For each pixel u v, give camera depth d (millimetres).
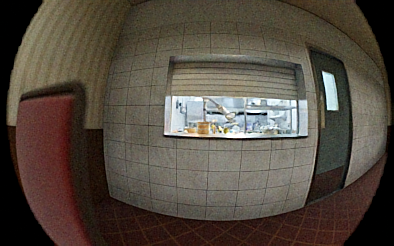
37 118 96
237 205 1080
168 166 1185
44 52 378
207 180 1136
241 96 1385
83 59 895
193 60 1359
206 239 795
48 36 355
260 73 1343
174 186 1164
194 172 1155
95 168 1092
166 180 1177
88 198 111
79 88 127
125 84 1305
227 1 1261
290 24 1147
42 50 346
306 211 860
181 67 1436
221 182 1120
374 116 769
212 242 752
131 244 587
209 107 9273
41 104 102
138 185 1205
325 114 1076
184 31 1277
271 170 1074
